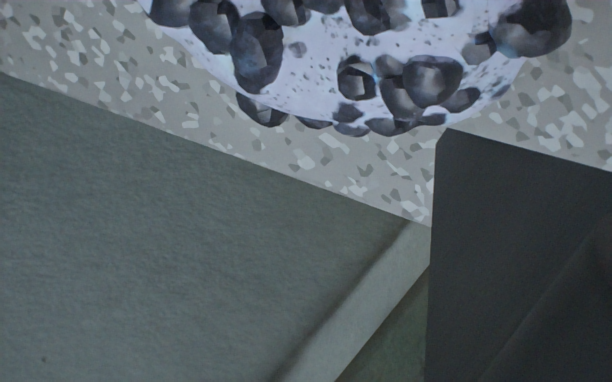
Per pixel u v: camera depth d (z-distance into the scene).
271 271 0.323
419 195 0.279
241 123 0.293
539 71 0.249
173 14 0.234
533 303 0.070
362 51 0.223
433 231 0.098
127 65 0.301
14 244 0.331
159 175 0.347
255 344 0.307
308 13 0.226
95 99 0.312
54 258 0.328
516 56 0.219
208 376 0.301
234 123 0.294
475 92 0.228
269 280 0.321
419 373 0.367
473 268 0.083
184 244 0.330
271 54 0.229
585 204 0.071
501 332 0.072
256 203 0.339
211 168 0.349
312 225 0.333
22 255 0.329
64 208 0.340
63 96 0.371
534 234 0.076
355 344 0.327
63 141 0.358
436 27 0.216
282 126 0.288
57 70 0.313
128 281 0.322
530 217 0.079
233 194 0.342
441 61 0.219
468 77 0.225
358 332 0.327
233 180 0.345
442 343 0.080
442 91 0.220
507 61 0.226
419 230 0.338
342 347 0.322
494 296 0.076
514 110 0.257
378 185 0.283
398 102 0.223
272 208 0.338
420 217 0.282
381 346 0.341
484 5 0.215
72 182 0.346
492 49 0.218
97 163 0.351
